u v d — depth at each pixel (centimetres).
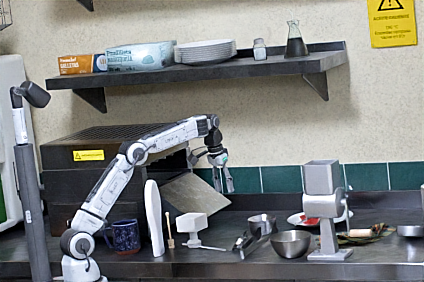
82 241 327.9
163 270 361.6
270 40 403.8
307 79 381.9
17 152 325.2
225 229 393.5
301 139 405.8
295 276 343.5
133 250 374.1
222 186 421.6
